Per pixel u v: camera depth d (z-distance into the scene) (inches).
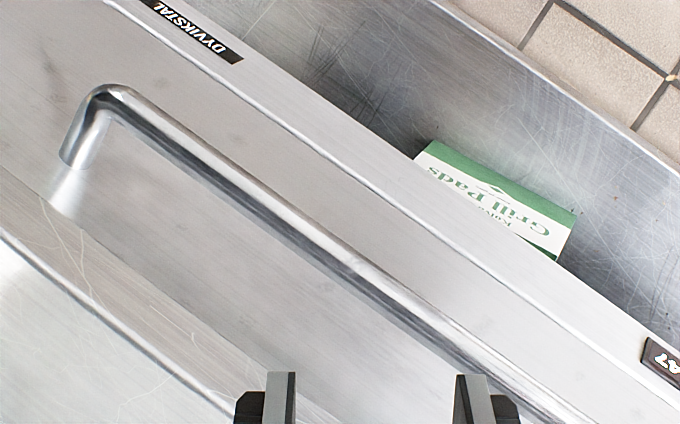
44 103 23.32
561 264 44.14
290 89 29.89
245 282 21.95
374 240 25.78
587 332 27.48
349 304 23.18
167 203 22.74
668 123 48.72
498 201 41.52
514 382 20.21
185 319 18.46
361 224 26.07
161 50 27.96
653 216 42.21
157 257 21.14
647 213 42.26
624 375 26.69
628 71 48.65
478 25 42.96
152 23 28.92
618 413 25.12
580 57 49.22
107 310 17.63
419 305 20.50
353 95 44.92
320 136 28.58
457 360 20.37
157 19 29.26
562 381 25.00
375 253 25.35
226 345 18.47
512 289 27.46
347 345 22.00
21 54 24.41
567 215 42.88
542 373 24.85
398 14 43.20
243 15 45.45
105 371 17.86
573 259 43.90
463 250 27.64
